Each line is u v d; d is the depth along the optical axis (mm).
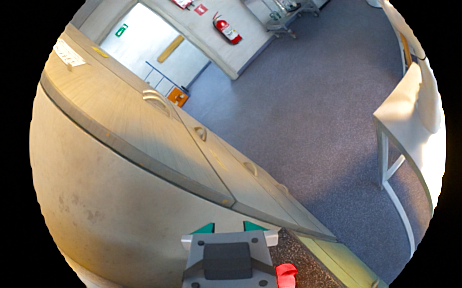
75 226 206
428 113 266
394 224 725
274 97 2049
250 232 164
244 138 2033
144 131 303
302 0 2387
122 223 256
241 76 2760
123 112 291
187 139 503
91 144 190
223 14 2271
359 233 887
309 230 590
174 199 284
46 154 144
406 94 400
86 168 196
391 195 752
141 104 438
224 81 3034
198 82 3813
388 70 1191
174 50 3532
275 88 2115
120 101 323
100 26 1510
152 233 292
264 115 2010
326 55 1829
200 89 3526
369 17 1573
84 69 268
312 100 1681
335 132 1374
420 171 290
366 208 941
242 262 107
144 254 305
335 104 1487
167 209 286
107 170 214
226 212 348
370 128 1167
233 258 112
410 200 702
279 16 2361
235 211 362
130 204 251
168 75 3720
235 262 108
